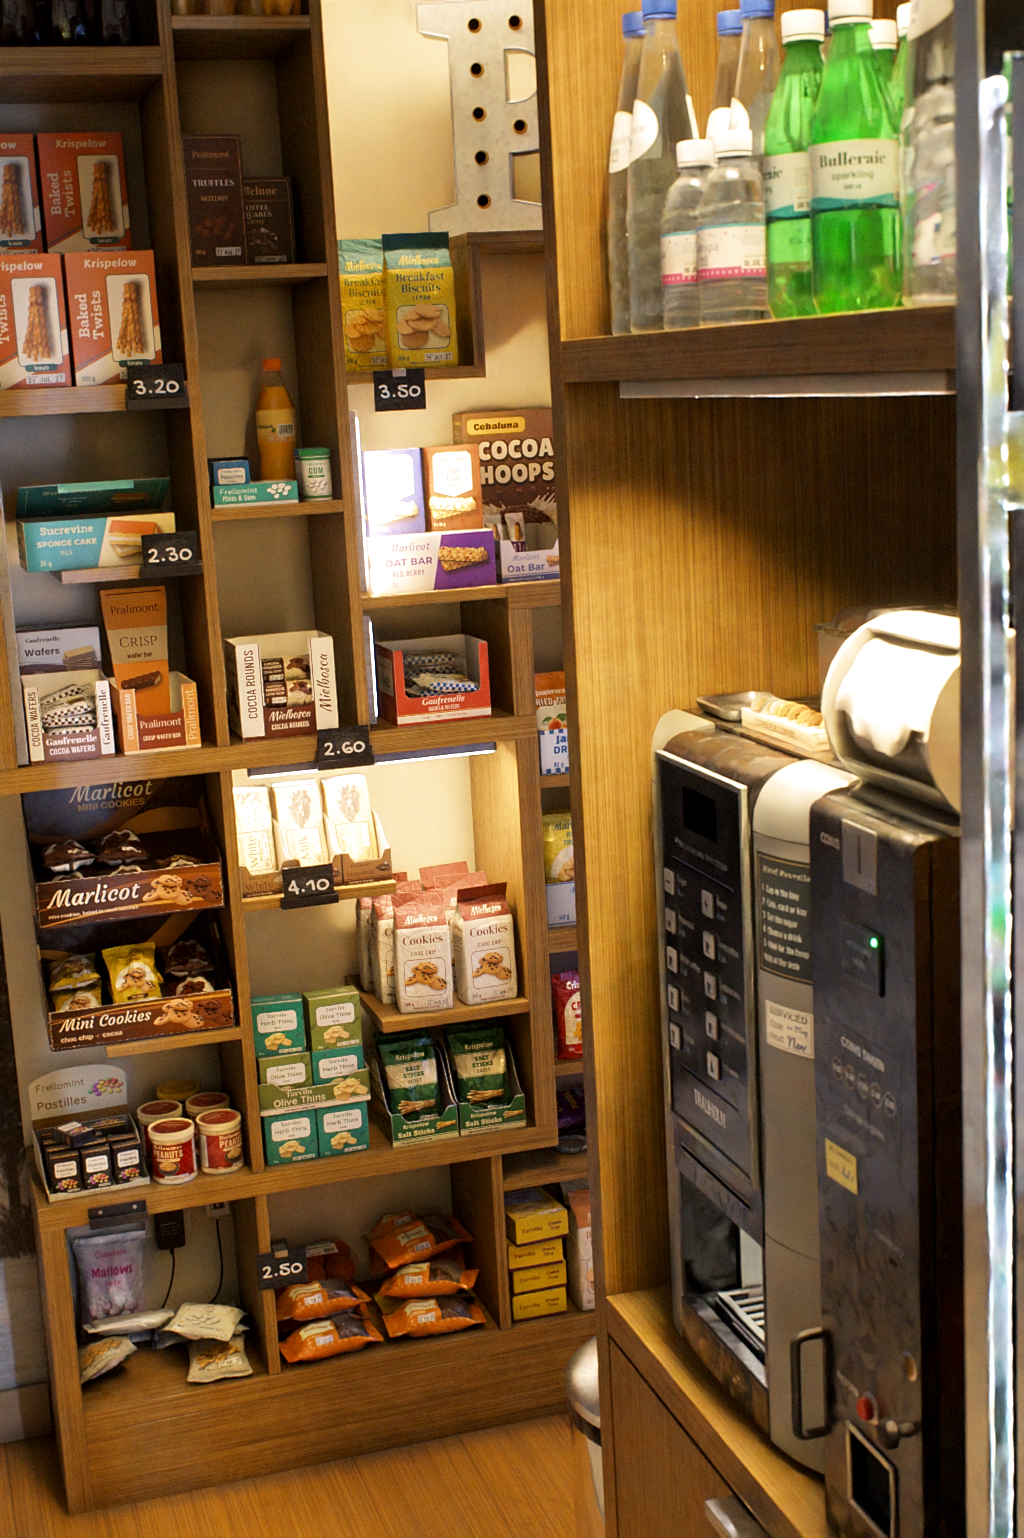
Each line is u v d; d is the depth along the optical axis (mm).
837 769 1661
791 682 2069
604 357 1826
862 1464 1625
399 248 3236
